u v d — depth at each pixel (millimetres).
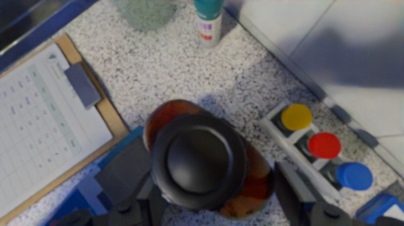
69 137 277
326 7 172
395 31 142
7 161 276
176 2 317
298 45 232
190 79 288
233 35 298
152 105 285
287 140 232
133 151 190
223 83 283
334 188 228
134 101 288
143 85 292
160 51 301
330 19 177
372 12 146
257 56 288
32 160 274
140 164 187
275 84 277
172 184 56
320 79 241
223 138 57
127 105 288
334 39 187
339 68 206
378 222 64
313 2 179
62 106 287
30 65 305
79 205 218
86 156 270
